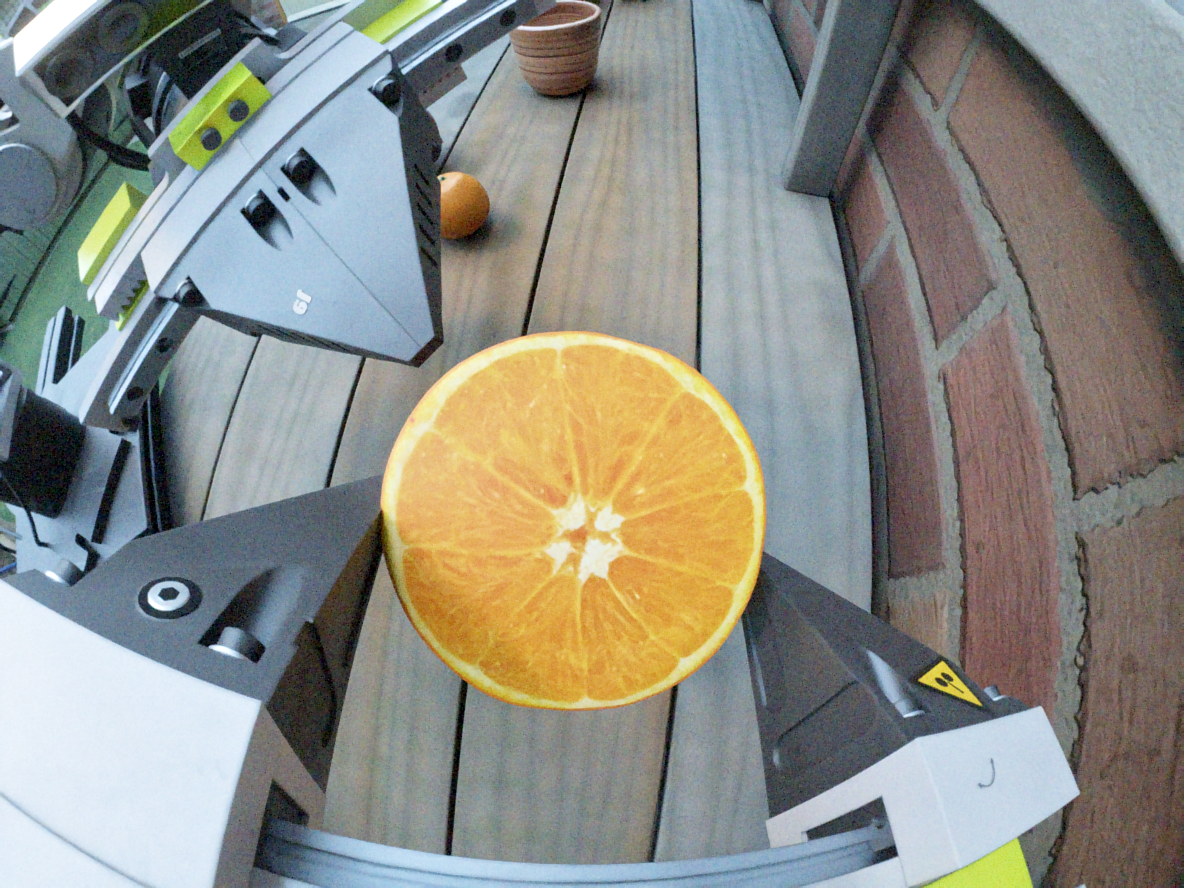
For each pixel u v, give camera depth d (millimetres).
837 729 66
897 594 242
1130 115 52
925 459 230
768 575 98
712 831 207
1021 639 135
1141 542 85
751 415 281
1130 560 88
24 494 187
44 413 201
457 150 377
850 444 273
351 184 91
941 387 216
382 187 92
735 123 376
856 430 275
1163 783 50
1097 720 85
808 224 330
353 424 292
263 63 85
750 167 353
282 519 66
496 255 330
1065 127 101
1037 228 132
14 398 179
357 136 89
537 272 328
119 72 106
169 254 86
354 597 69
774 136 369
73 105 55
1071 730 95
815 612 86
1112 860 54
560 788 220
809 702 74
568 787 220
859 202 315
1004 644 144
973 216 176
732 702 231
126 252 88
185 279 88
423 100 124
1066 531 121
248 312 92
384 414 293
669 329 302
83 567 209
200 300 94
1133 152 56
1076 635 106
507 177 359
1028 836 93
